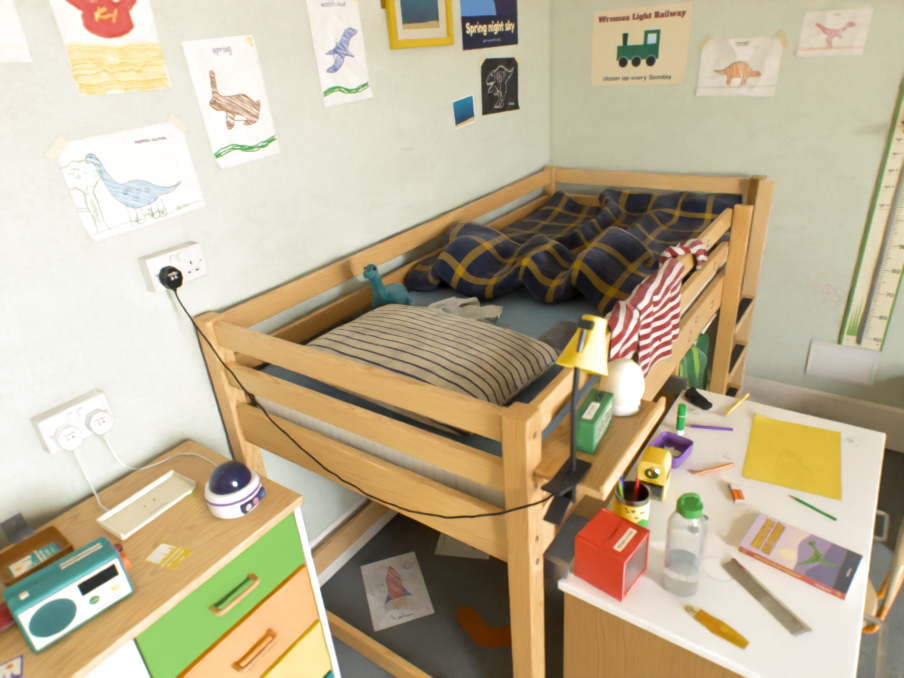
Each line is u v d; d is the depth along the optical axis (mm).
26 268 1261
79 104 1279
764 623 1154
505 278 1971
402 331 1533
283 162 1726
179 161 1476
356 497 2316
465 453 1186
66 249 1314
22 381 1298
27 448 1333
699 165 2650
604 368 985
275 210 1737
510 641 1957
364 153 1979
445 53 2211
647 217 2436
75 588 1078
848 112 2279
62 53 1237
